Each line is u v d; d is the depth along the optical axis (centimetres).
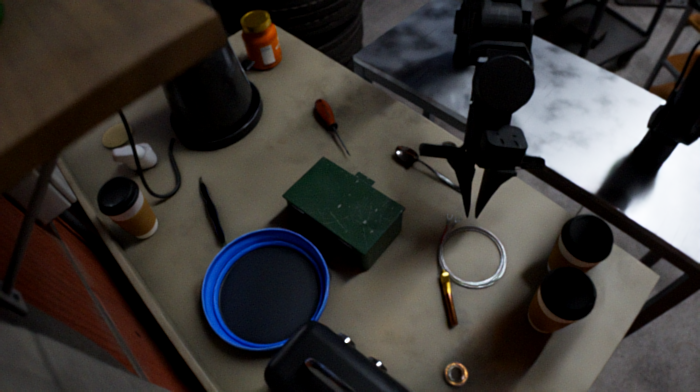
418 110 199.7
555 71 87.8
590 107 81.4
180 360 66.8
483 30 50.0
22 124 15.6
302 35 159.9
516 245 62.3
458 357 54.3
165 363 57.0
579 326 54.8
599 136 77.2
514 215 65.1
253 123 78.8
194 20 18.2
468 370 53.3
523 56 47.7
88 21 19.3
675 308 137.8
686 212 66.8
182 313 60.8
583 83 85.3
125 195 60.2
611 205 69.0
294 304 59.8
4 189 15.8
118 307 56.6
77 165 78.9
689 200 68.0
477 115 53.6
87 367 27.4
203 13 18.5
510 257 61.3
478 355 54.2
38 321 30.1
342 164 73.3
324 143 76.3
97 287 54.9
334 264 63.2
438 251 62.5
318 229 62.7
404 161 72.6
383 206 60.6
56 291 39.5
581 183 71.9
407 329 57.0
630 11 233.0
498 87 46.2
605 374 129.1
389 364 54.6
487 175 58.2
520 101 46.1
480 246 62.7
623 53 186.9
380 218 59.6
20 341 21.5
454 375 53.1
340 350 41.3
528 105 82.9
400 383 40.6
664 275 145.0
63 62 17.6
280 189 71.5
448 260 62.0
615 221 70.6
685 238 64.2
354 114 79.6
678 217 66.4
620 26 199.2
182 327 59.6
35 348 22.5
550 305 47.1
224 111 73.4
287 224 67.7
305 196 62.7
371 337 56.8
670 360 128.5
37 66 17.7
